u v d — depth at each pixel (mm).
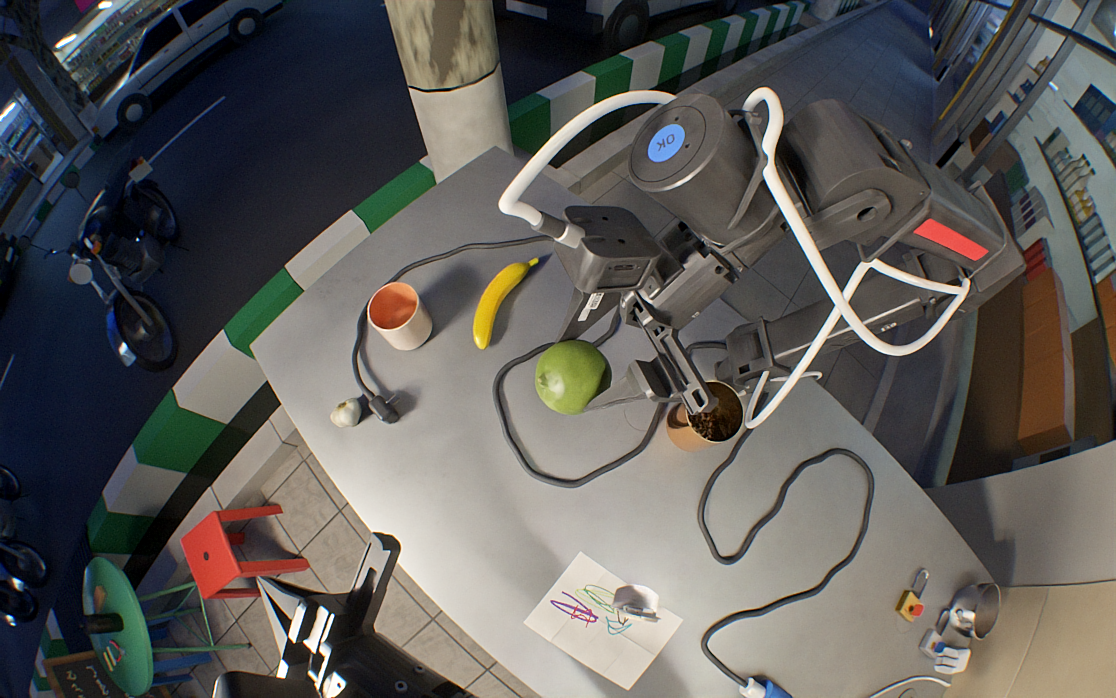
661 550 471
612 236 194
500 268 632
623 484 505
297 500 1454
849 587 432
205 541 974
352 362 549
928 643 356
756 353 436
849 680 368
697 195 169
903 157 149
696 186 164
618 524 485
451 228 665
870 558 447
